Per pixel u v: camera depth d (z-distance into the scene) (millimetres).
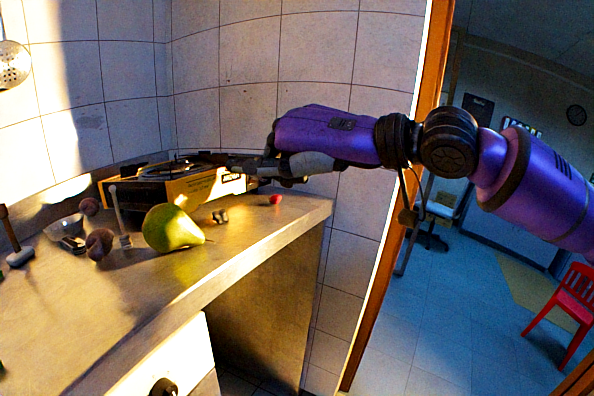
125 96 512
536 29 807
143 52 448
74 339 253
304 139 326
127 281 330
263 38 410
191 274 341
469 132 226
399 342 1596
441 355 1541
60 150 460
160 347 346
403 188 309
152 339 294
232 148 690
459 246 2900
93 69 379
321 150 332
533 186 211
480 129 233
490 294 2142
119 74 447
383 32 309
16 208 430
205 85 562
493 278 2398
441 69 360
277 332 1072
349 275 812
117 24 323
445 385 1381
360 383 1371
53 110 374
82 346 247
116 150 603
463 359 1528
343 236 735
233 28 403
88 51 330
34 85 289
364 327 1020
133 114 573
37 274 356
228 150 700
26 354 235
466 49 1667
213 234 433
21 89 270
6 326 266
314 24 346
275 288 927
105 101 475
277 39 403
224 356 1395
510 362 1536
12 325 267
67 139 458
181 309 319
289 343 1079
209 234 433
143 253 386
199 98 601
